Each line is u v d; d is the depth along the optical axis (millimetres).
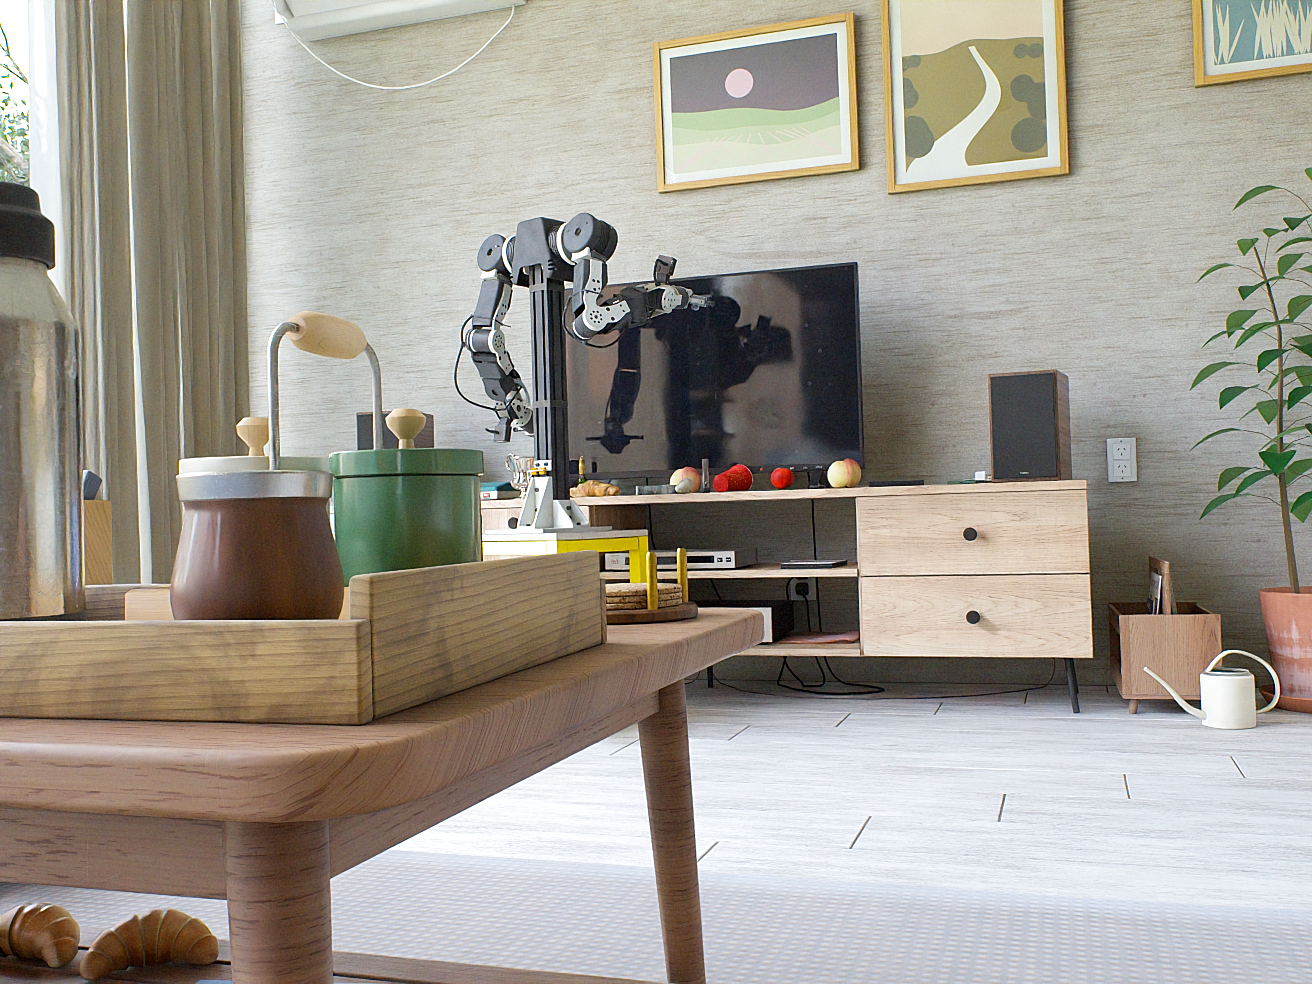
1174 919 1483
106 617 890
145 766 460
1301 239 3015
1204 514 3029
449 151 4077
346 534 708
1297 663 2915
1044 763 2425
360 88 4186
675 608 940
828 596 3666
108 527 1170
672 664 773
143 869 535
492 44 4032
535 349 3057
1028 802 2113
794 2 3718
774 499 3247
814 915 1534
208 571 566
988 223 3533
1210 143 3352
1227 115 3340
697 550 3365
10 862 558
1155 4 3400
